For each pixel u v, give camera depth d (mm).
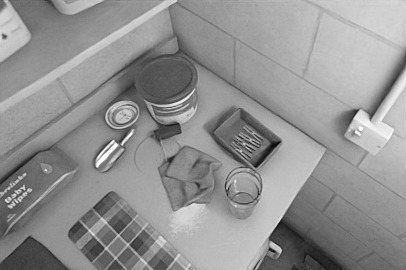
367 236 1137
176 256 736
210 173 829
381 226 1029
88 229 759
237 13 810
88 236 749
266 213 813
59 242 742
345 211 1123
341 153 911
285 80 861
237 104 1015
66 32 562
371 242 1147
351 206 1072
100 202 798
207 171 836
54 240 744
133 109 965
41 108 816
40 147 854
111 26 579
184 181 825
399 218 933
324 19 647
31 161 806
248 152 910
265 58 855
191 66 906
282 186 859
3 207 732
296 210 1416
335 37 658
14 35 513
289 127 975
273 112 1007
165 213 797
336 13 619
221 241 766
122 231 761
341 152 908
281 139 892
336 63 703
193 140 926
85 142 900
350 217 1128
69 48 540
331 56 699
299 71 800
